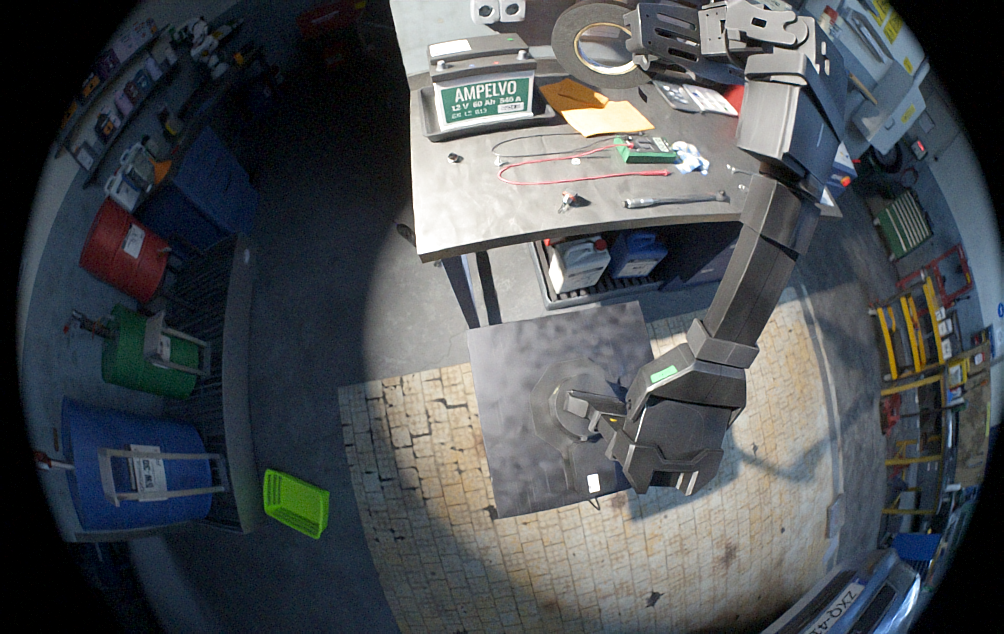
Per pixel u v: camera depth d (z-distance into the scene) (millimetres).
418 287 1497
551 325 705
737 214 632
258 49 1135
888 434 1130
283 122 1984
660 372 208
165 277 1140
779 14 57
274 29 1432
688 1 453
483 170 629
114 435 393
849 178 794
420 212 596
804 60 54
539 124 680
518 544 1173
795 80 77
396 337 1425
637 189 626
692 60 161
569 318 711
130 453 416
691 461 215
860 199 2054
